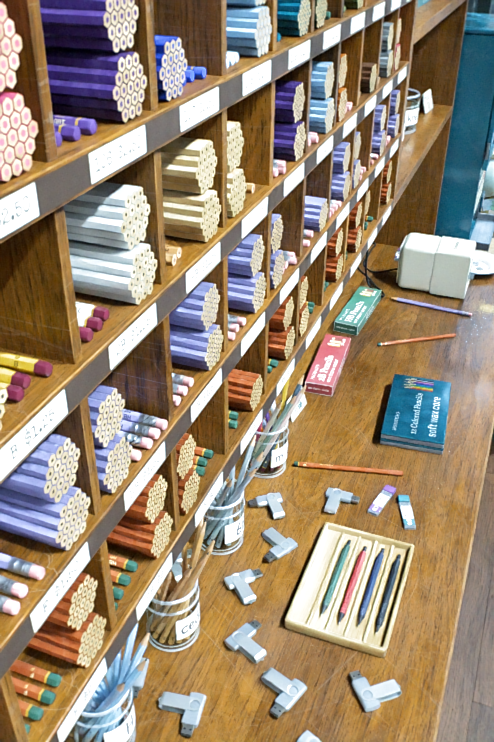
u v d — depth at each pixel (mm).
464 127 1825
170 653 919
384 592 997
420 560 1052
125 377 517
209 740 824
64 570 411
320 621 956
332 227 847
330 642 935
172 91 427
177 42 421
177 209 509
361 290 1709
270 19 556
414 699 869
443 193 1924
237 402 707
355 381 1434
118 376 519
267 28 547
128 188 421
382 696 860
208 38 479
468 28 1714
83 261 434
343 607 965
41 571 400
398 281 1757
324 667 905
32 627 391
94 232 421
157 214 442
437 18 1274
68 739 823
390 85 999
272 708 849
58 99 386
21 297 377
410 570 1036
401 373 1460
